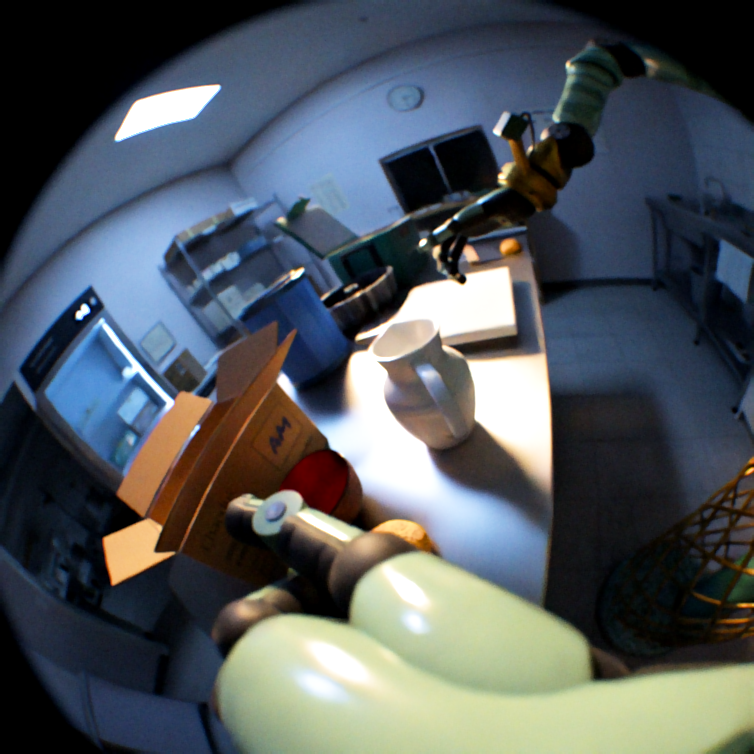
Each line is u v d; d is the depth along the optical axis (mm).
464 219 224
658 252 1485
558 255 1904
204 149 921
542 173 168
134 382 1179
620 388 1288
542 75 602
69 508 1976
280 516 57
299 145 1383
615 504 963
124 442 1035
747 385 729
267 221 2079
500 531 260
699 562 533
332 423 481
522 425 330
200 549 236
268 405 348
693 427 968
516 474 293
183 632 1235
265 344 373
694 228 805
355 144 1404
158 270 1258
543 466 286
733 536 612
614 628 581
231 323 1714
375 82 860
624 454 1071
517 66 584
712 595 340
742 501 655
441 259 269
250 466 316
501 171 196
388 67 729
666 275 1471
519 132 119
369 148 1436
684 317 1390
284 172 1617
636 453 1047
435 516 298
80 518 2181
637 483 968
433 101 1018
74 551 1615
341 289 813
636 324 1532
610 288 1910
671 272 1476
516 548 243
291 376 587
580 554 909
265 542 56
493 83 786
